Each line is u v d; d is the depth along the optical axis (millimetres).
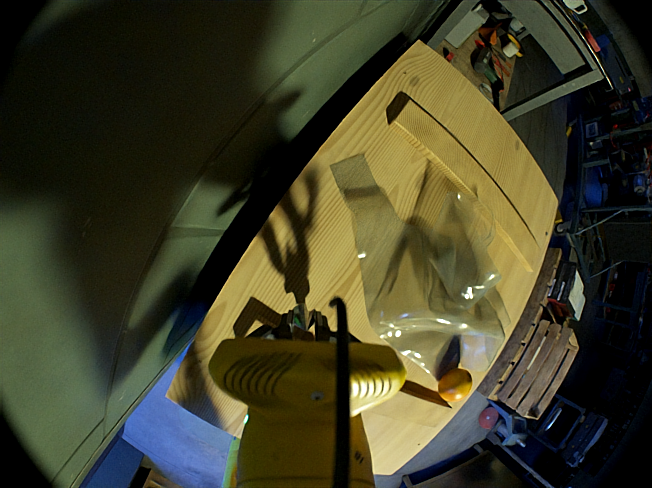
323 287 314
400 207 329
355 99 623
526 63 1203
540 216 395
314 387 82
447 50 692
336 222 315
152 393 803
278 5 84
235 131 170
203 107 109
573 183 1305
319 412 86
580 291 938
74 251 65
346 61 272
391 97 324
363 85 555
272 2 78
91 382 102
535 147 1168
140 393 278
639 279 820
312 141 520
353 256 320
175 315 314
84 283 79
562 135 1279
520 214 379
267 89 164
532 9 222
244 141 197
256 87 145
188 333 514
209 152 153
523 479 1541
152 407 798
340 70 284
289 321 234
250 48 101
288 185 659
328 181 311
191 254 251
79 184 54
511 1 251
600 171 1173
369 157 320
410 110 306
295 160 496
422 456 1092
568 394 1632
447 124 342
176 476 797
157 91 68
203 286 410
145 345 228
